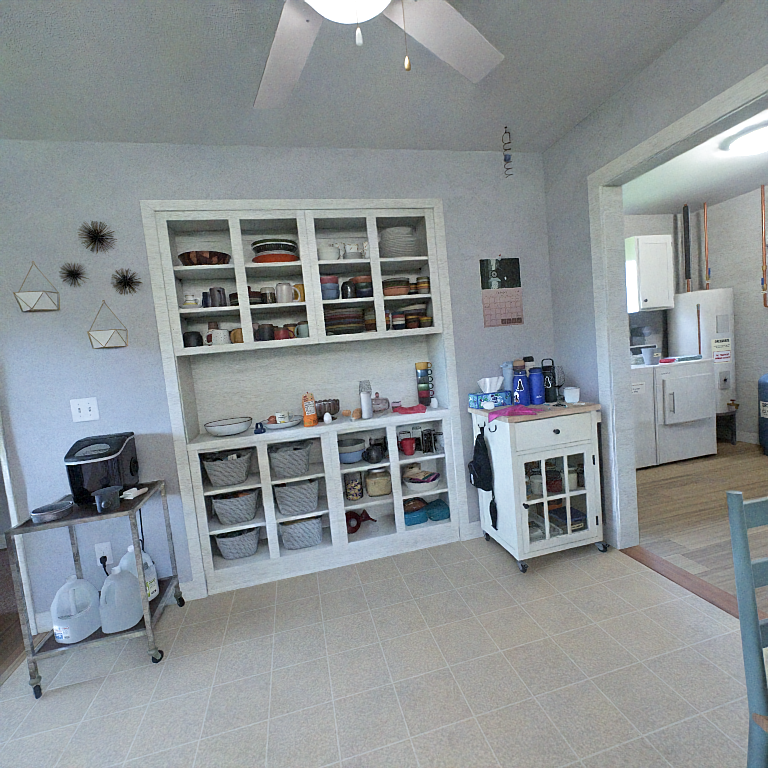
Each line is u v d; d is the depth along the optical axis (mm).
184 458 2147
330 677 1577
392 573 2273
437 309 2455
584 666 1513
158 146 2054
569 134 2325
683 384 3533
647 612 1767
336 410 2474
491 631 1743
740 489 2942
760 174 3345
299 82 1704
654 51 1724
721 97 1522
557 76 1828
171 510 2162
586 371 2406
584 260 2321
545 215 2600
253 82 1677
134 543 1684
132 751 1346
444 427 2509
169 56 1497
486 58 1284
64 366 2008
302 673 1610
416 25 1111
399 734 1315
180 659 1755
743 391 4023
